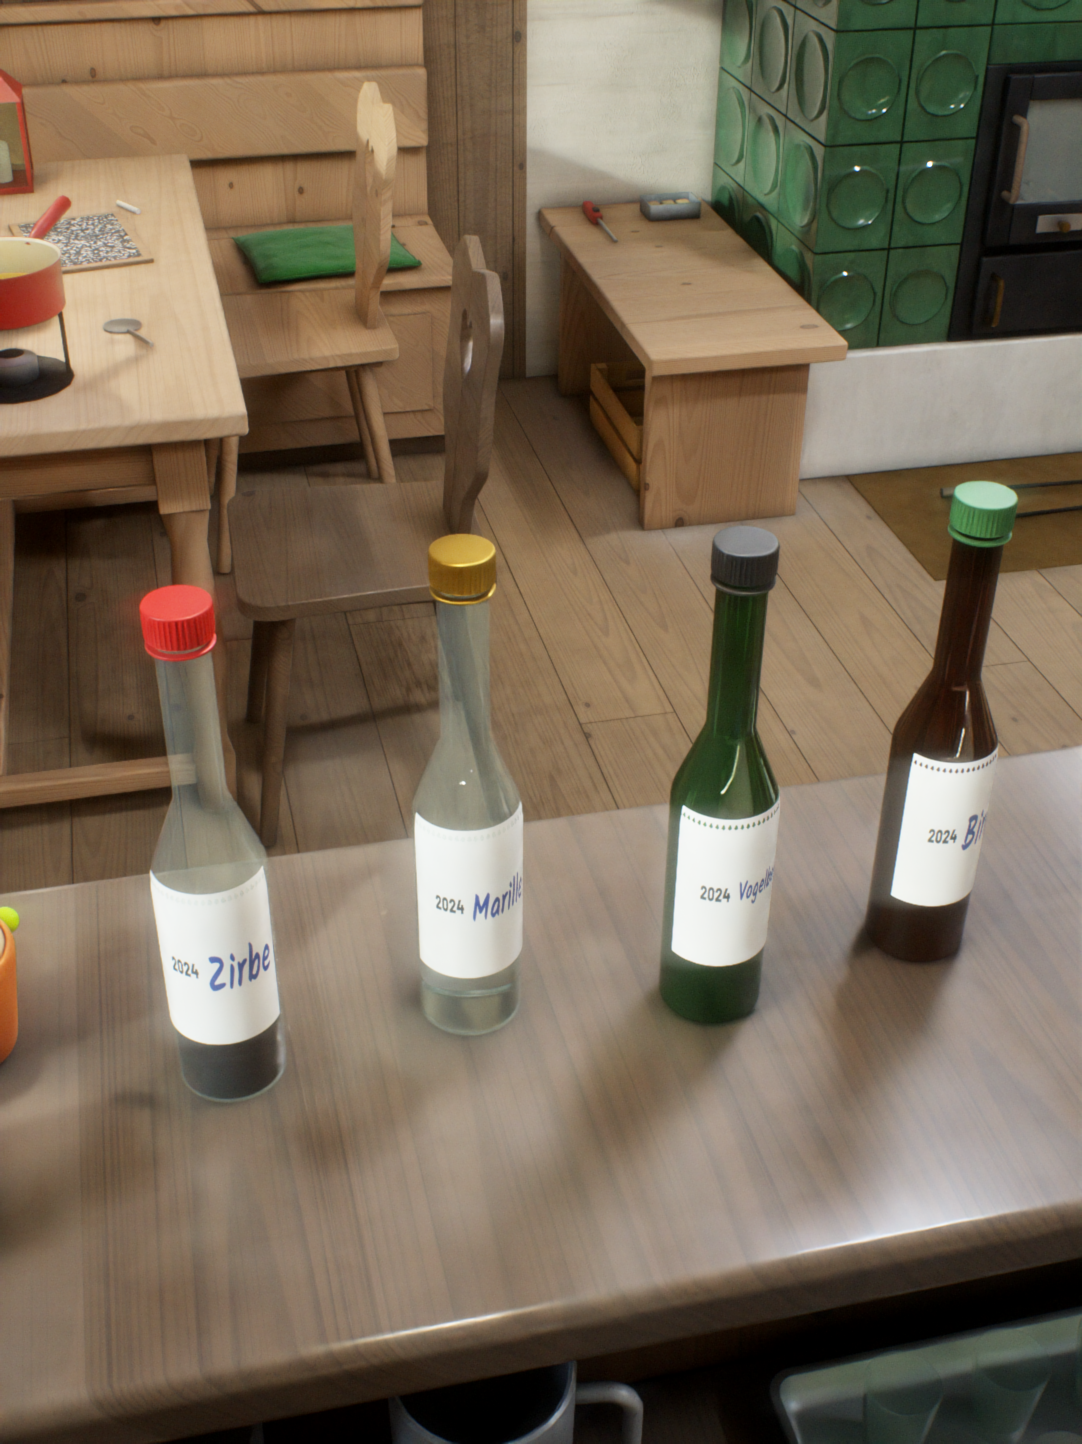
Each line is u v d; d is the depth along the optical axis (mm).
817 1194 839
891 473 4003
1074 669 3309
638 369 4158
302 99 3887
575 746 3081
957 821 919
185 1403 750
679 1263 804
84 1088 892
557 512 3832
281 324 3528
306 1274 797
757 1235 818
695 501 3750
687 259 3919
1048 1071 908
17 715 3148
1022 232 3749
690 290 3753
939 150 3633
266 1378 757
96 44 3766
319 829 2875
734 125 4108
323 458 4027
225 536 3548
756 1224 823
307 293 3677
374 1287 791
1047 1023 938
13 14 3671
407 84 3923
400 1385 777
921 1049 921
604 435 4088
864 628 3429
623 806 2935
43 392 2467
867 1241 816
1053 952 986
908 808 923
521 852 882
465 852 853
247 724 3130
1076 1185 844
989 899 1025
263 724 3131
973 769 902
